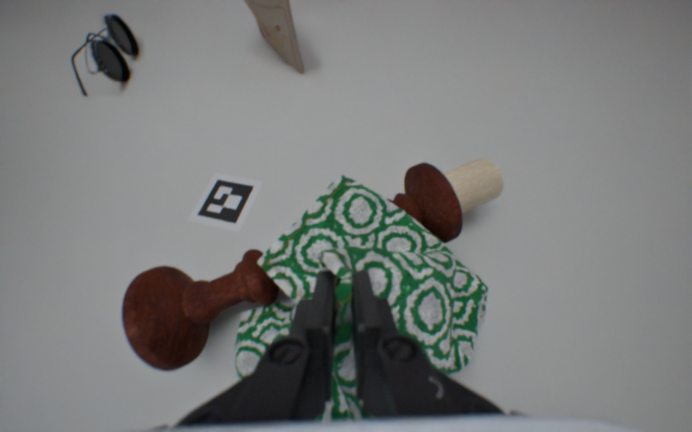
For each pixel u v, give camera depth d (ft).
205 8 1.484
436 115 0.970
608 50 1.066
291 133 0.982
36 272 0.793
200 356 0.651
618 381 0.567
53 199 0.920
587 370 0.580
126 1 1.599
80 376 0.651
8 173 0.995
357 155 0.910
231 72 1.186
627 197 0.763
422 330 0.422
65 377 0.652
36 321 0.723
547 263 0.693
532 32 1.158
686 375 0.563
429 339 0.424
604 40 1.097
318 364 0.214
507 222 0.755
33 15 1.605
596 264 0.683
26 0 1.715
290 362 0.198
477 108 0.971
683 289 0.641
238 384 0.194
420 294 0.426
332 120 0.998
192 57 1.265
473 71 1.068
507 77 1.036
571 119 0.914
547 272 0.683
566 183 0.799
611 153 0.837
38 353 0.683
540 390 0.570
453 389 0.190
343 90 1.073
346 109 1.020
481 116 0.951
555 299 0.652
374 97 1.040
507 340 0.618
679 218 0.723
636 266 0.673
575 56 1.064
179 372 0.638
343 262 0.347
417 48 1.166
